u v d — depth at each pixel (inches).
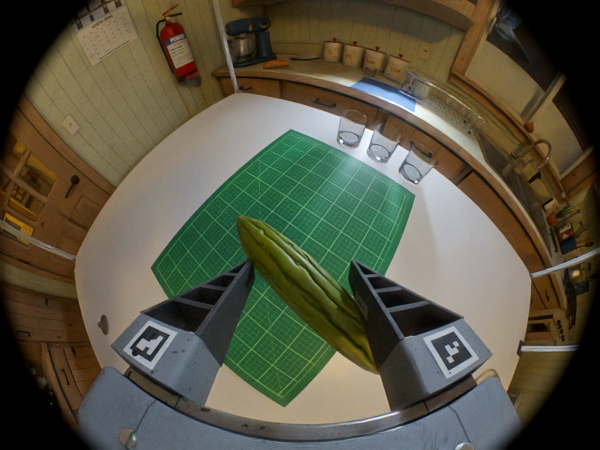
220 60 28.17
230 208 13.94
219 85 34.49
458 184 18.48
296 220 13.32
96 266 11.10
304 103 27.15
